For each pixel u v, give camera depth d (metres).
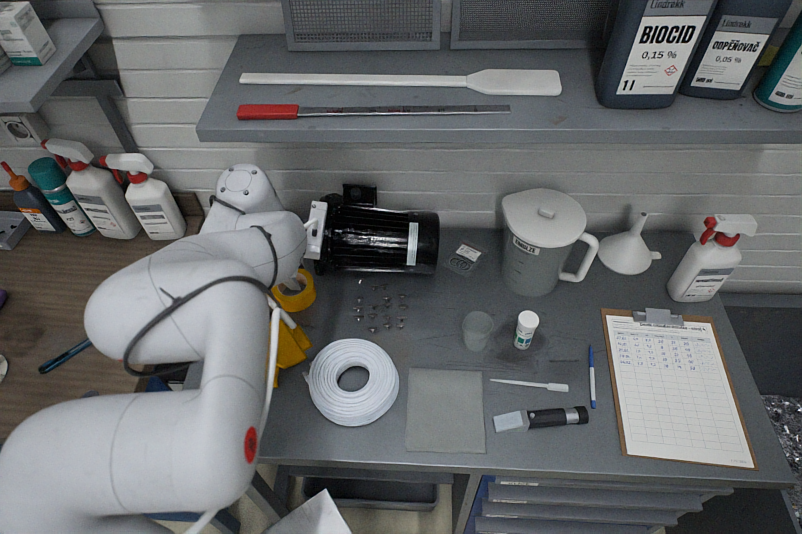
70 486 0.343
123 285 0.410
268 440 0.968
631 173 1.127
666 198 1.176
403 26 0.843
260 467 1.785
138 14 0.913
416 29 0.904
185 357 0.417
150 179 1.139
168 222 1.197
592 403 0.977
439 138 0.741
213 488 0.341
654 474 0.900
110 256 1.222
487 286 1.168
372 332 1.100
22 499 0.339
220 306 0.391
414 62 0.842
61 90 1.024
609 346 1.056
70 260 1.220
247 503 1.713
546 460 0.923
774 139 0.708
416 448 0.941
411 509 1.653
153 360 0.421
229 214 0.675
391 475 1.556
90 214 1.197
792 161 1.075
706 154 1.074
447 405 0.990
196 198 1.255
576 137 0.726
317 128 0.743
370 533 1.640
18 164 1.217
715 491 0.961
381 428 0.973
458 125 0.732
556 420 0.940
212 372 0.364
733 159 1.080
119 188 1.177
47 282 1.181
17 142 1.163
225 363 0.371
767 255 1.305
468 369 1.041
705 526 1.379
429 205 1.240
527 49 0.852
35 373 1.034
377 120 0.748
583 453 0.928
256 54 0.880
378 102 0.776
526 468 0.916
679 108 0.735
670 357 1.033
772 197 1.154
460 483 1.335
